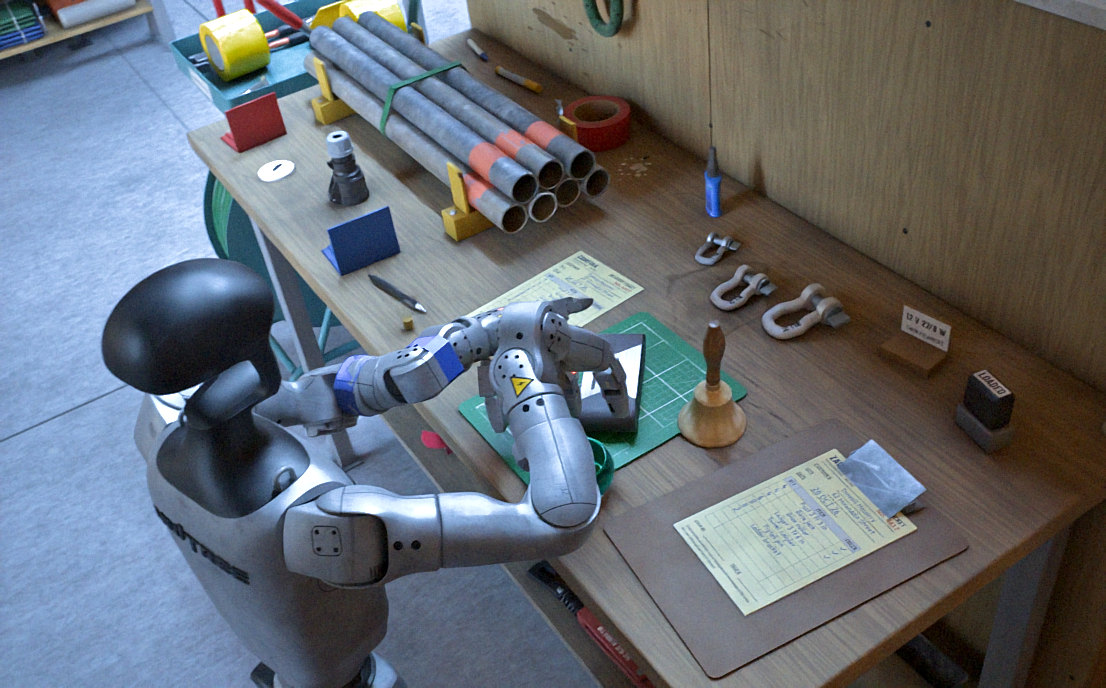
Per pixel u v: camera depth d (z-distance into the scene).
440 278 1.596
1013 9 1.146
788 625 1.066
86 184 3.813
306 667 1.040
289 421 1.189
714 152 1.582
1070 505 1.146
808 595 1.091
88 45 4.819
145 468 2.647
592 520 0.957
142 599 2.329
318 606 0.999
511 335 1.036
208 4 5.044
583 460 0.976
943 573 1.097
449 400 1.385
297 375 2.706
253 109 1.946
